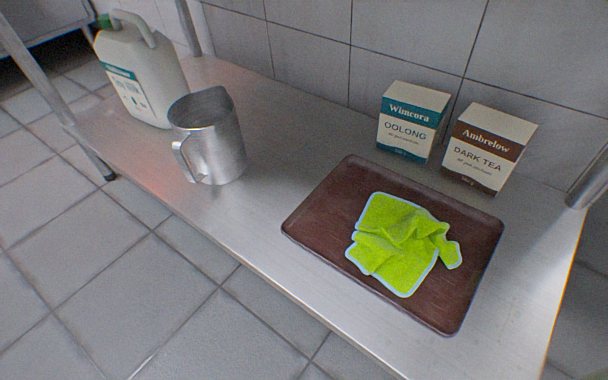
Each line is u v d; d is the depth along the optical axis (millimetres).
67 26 1577
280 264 636
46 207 1079
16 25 1433
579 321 770
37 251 968
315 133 889
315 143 862
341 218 689
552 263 611
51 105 908
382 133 800
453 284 583
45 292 881
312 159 823
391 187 738
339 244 648
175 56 851
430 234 627
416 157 793
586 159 695
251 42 1102
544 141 725
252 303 835
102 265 927
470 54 705
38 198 1107
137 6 1395
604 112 624
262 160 829
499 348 521
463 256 618
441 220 673
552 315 550
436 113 687
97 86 1565
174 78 869
